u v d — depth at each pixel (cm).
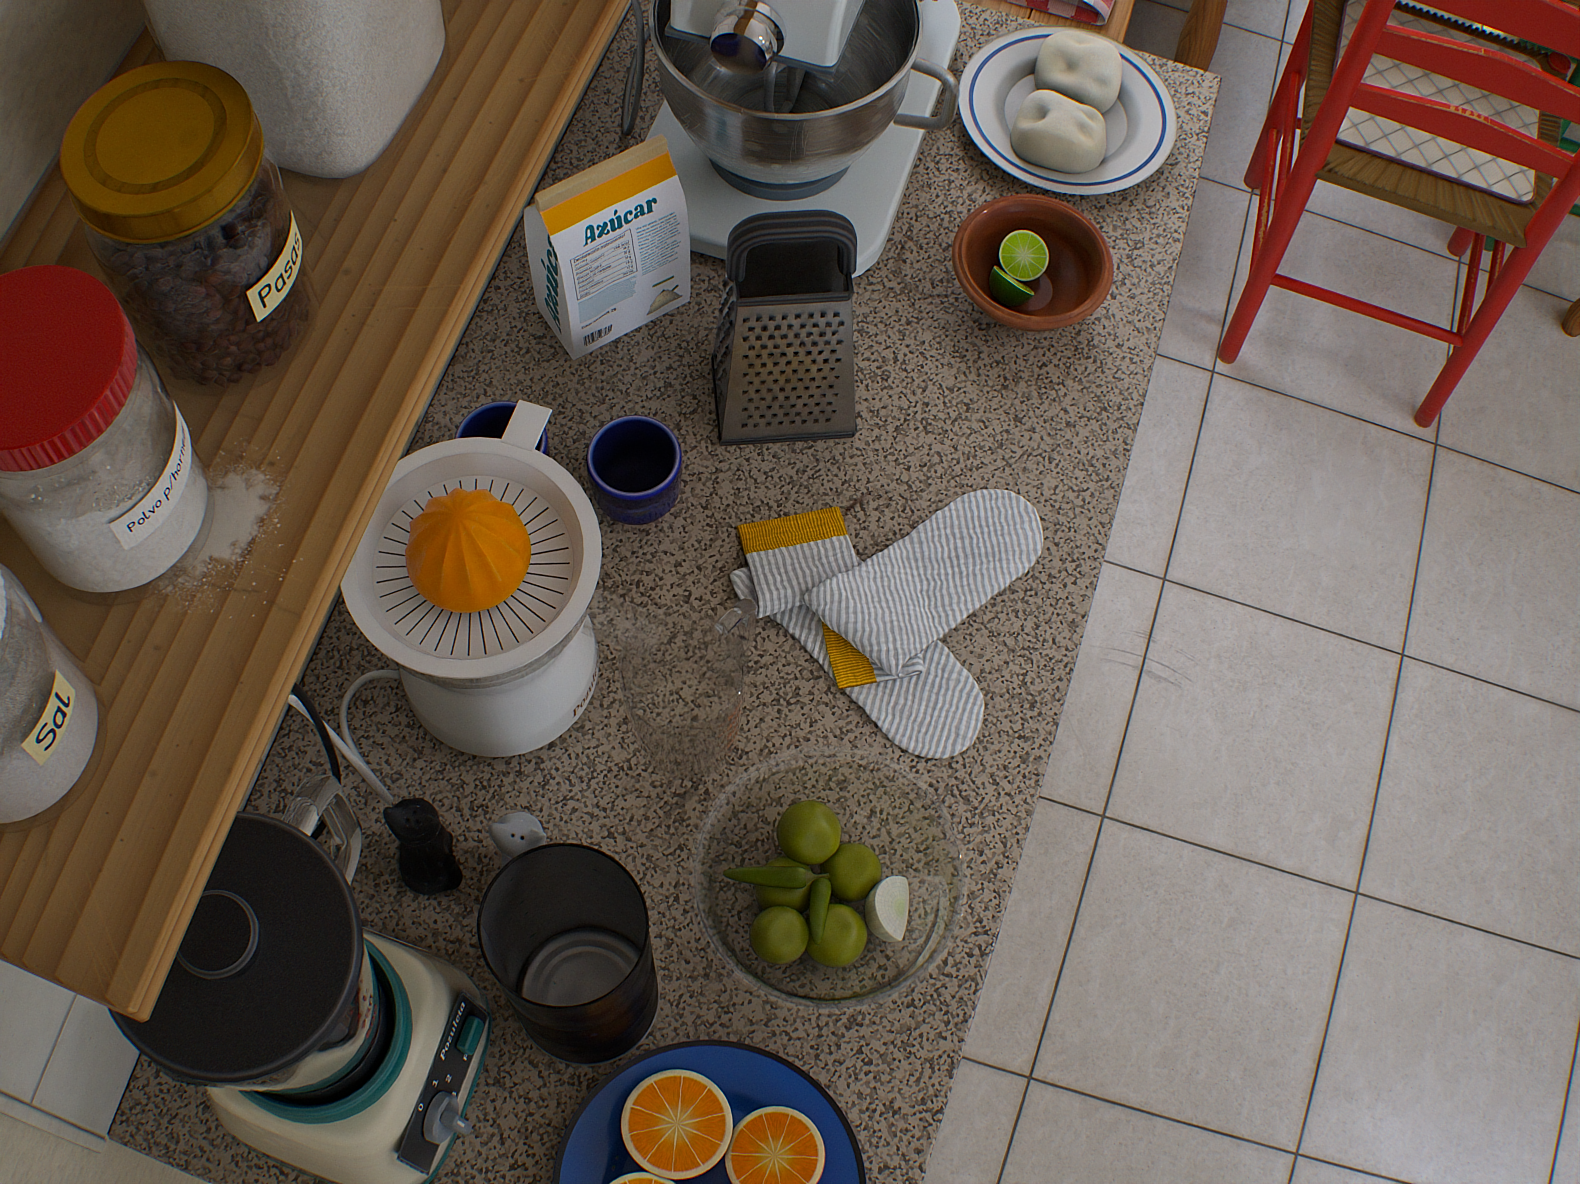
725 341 133.0
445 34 79.9
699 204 145.3
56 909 61.8
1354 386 248.8
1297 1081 205.9
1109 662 229.7
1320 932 214.1
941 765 128.3
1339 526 238.9
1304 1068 206.6
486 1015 114.5
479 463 117.1
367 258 74.3
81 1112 109.7
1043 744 129.1
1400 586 235.1
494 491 117.3
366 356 72.1
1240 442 244.3
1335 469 242.8
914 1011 120.5
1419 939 213.6
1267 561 236.4
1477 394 248.9
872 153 147.9
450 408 140.5
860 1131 116.8
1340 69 192.4
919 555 135.0
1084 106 149.4
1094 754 224.2
